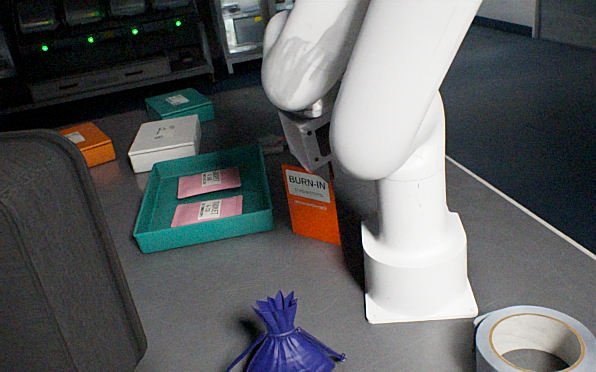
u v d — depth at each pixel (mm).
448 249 643
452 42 421
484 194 900
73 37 4852
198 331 692
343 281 743
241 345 658
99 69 5277
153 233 864
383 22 430
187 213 952
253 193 1019
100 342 545
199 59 5534
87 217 542
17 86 5268
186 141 1192
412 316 651
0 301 473
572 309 632
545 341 576
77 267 515
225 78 5437
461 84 4194
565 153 2896
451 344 610
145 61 5063
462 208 870
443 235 644
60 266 492
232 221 875
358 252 801
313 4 514
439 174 607
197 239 881
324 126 680
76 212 521
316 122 673
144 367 648
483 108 3666
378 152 489
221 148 1266
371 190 971
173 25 5033
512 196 2574
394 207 619
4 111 4867
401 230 628
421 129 536
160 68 5109
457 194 913
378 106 462
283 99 584
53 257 483
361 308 687
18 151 487
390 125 469
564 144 2995
